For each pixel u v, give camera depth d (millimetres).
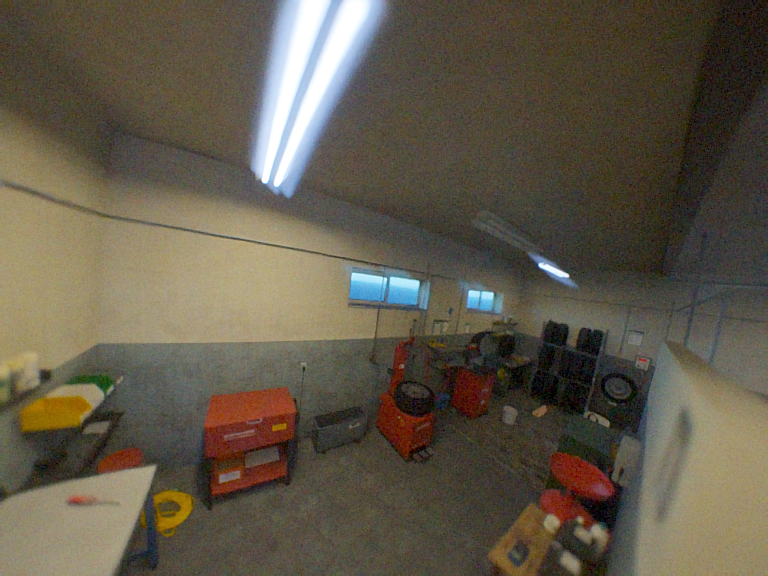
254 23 743
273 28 760
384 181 2058
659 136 925
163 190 1791
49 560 763
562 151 1218
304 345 2726
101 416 1582
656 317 3623
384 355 3477
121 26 758
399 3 639
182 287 1970
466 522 1987
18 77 861
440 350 3696
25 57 878
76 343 1392
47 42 849
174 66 949
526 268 5843
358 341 3168
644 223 1886
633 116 863
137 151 1647
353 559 1581
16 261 935
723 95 537
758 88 513
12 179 880
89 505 961
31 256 1008
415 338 3820
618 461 1473
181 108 1266
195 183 1917
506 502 2236
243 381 2377
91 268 1508
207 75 1004
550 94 872
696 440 449
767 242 1714
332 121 1303
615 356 4104
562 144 1161
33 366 992
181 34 789
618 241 2526
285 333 2576
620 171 1260
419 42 763
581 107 895
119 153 1583
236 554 1473
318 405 2940
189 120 1389
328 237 2718
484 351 5256
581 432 2279
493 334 5212
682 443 523
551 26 619
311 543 1657
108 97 1170
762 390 2595
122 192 1635
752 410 447
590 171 1339
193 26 756
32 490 969
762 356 2616
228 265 2165
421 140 1375
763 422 392
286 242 2452
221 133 1531
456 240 4041
